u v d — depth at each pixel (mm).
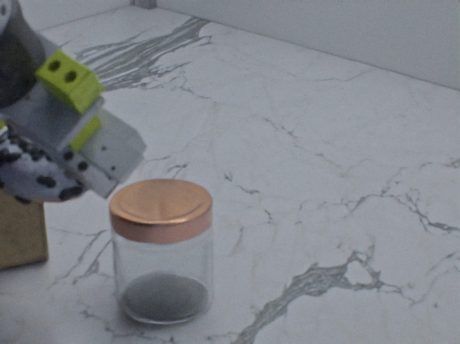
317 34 1255
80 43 1303
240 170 945
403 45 1166
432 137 1011
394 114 1067
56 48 595
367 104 1094
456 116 1061
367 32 1198
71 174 593
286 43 1290
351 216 859
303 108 1085
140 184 730
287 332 703
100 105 573
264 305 735
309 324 712
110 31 1348
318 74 1182
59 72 559
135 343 693
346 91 1131
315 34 1257
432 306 729
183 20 1388
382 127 1035
